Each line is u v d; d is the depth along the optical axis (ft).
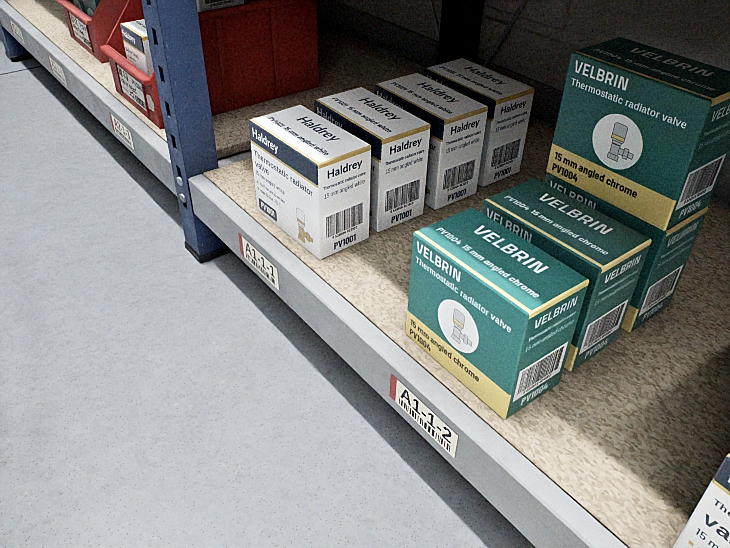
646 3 2.294
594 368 1.635
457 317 1.501
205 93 2.240
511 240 1.502
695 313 1.809
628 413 1.522
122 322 2.321
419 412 1.611
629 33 2.385
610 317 1.602
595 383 1.595
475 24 2.882
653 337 1.729
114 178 3.127
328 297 1.841
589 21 2.496
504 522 1.726
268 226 2.118
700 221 1.648
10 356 2.180
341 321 1.779
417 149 2.009
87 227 2.793
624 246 1.490
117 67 2.821
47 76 4.129
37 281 2.497
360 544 1.671
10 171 3.164
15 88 3.970
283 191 1.988
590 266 1.443
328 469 1.848
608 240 1.508
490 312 1.395
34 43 3.587
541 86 2.744
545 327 1.377
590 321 1.534
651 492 1.356
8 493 1.772
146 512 1.733
